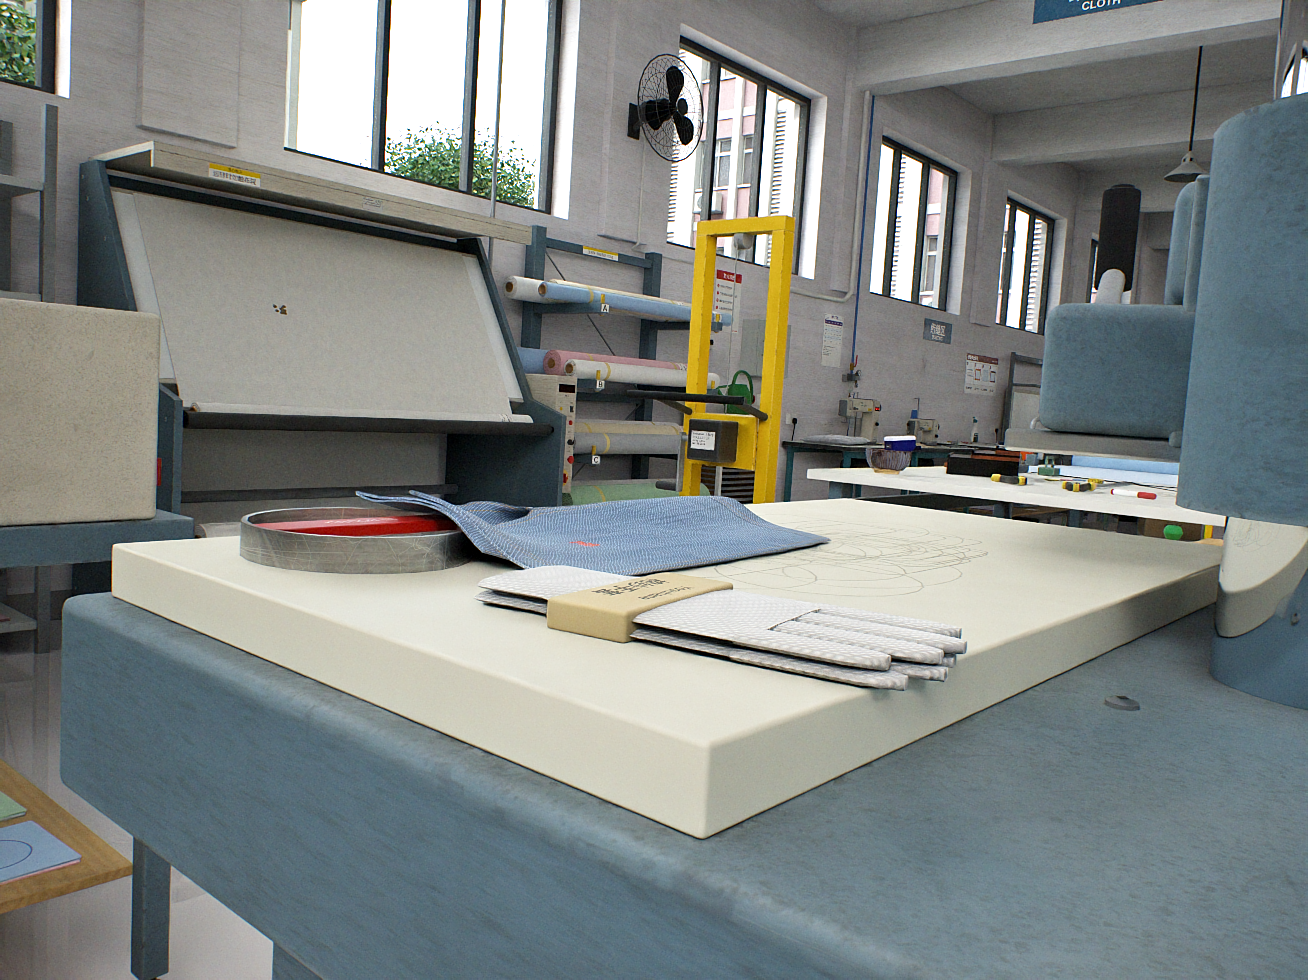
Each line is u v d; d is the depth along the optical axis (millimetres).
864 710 372
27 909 1943
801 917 264
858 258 8448
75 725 558
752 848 302
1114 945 258
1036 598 587
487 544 566
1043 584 640
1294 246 477
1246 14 6364
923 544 798
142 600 546
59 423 1487
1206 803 362
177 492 3523
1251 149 501
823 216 8094
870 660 372
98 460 1533
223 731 450
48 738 2829
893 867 295
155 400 1588
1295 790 381
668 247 6727
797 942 259
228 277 4108
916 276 9735
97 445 1530
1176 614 706
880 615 450
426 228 5064
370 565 529
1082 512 4988
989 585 623
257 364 4031
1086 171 12180
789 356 7934
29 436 1459
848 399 7961
